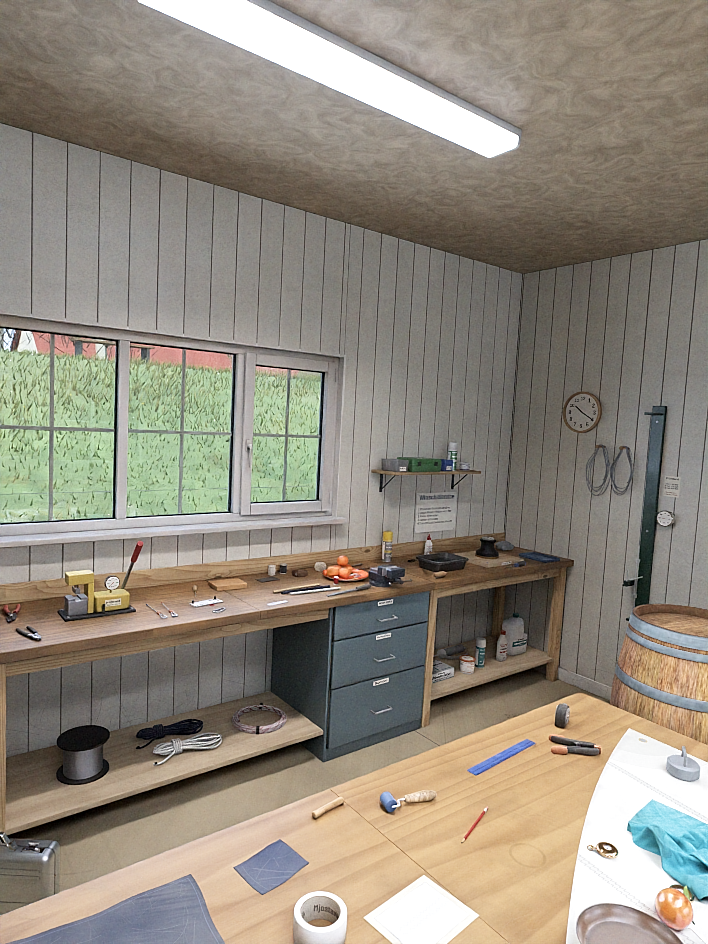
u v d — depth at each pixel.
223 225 3.320
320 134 2.635
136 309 3.091
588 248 4.067
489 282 4.599
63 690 3.059
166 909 1.272
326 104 2.382
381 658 3.466
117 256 3.013
